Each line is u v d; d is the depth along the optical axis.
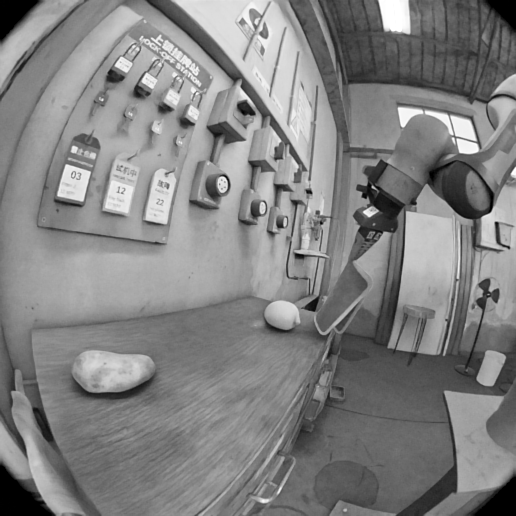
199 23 0.265
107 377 0.135
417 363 1.729
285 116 0.879
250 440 0.140
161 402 0.165
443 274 2.076
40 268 0.183
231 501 0.087
